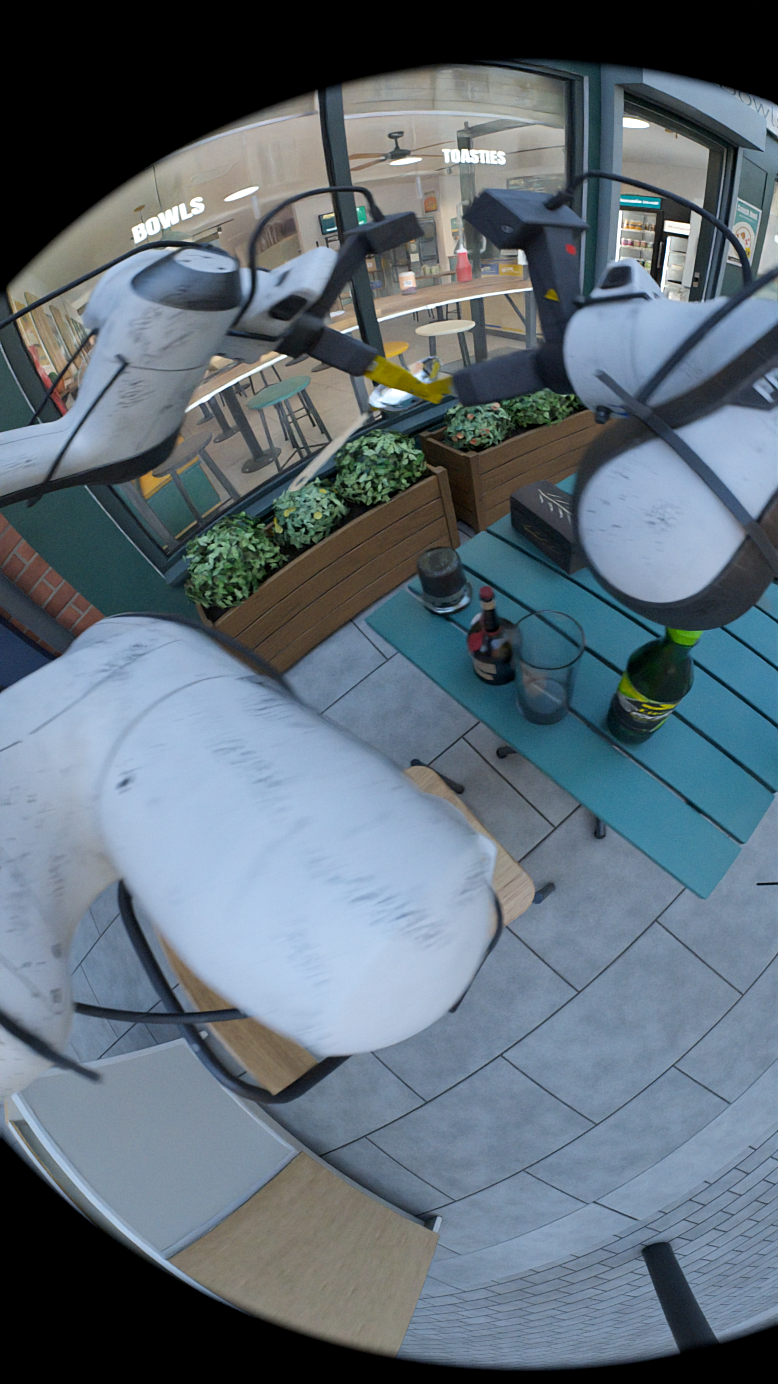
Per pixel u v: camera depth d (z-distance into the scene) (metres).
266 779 0.096
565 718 0.512
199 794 0.088
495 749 1.250
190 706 0.106
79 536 0.649
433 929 0.093
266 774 0.098
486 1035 0.912
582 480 0.150
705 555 0.132
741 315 0.110
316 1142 0.695
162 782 0.088
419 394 0.321
